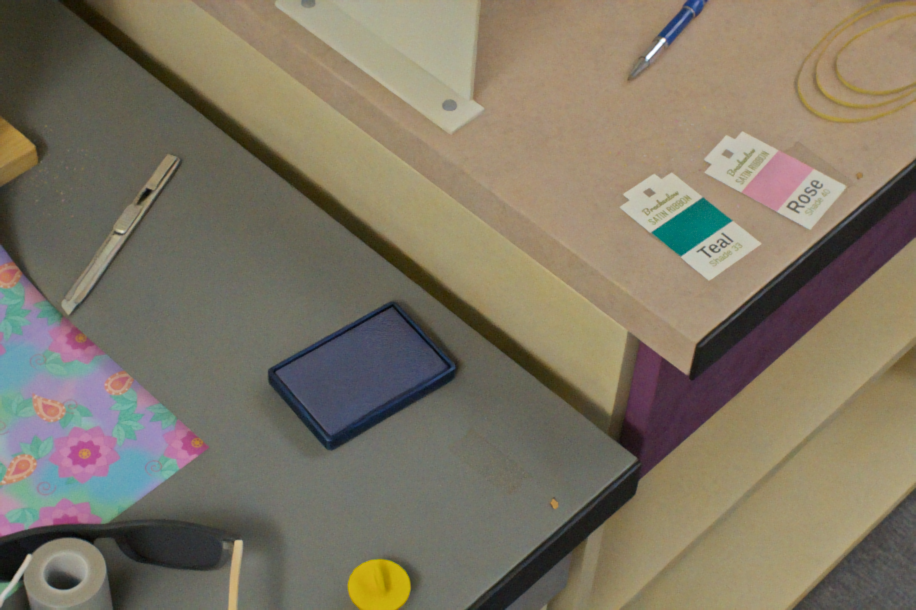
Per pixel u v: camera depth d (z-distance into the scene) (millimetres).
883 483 2003
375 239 1297
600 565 1535
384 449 1134
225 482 1114
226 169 1271
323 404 1139
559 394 1233
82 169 1266
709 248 1138
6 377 1155
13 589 1063
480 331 1262
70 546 1026
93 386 1153
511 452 1137
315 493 1112
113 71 1325
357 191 1279
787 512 1974
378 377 1153
